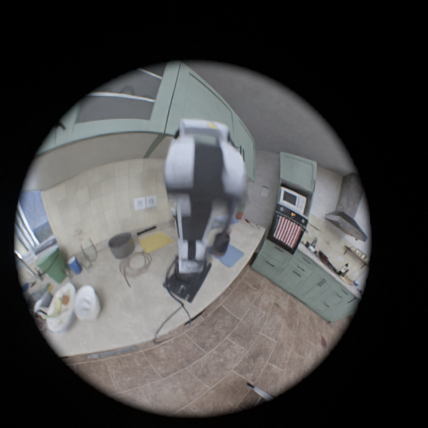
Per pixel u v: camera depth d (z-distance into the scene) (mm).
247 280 1261
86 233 285
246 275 1358
